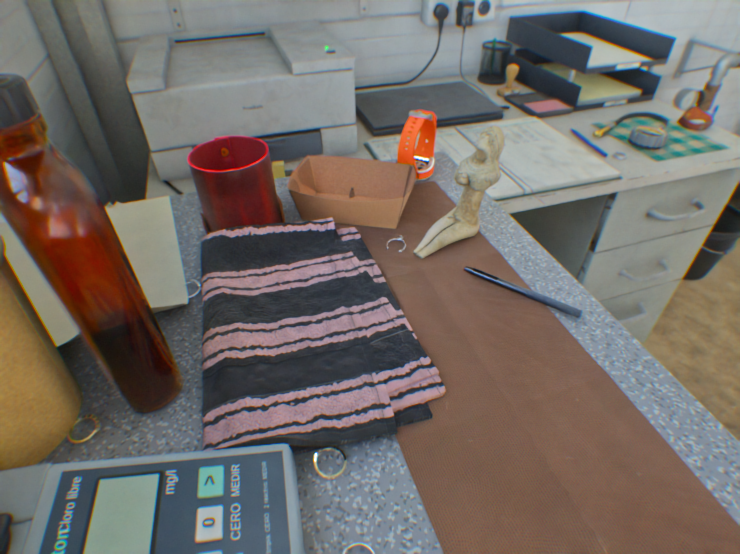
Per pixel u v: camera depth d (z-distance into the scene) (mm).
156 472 241
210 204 398
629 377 332
